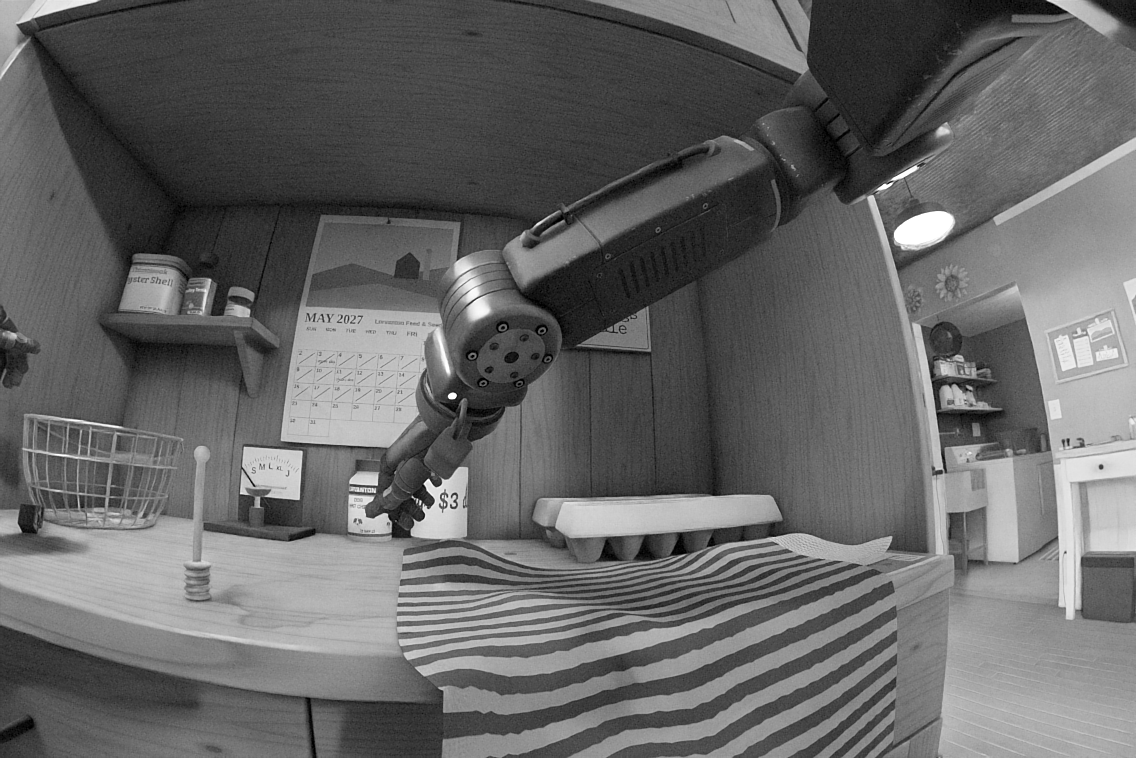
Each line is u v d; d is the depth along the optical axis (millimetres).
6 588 136
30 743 118
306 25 371
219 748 166
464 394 260
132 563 260
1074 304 1547
